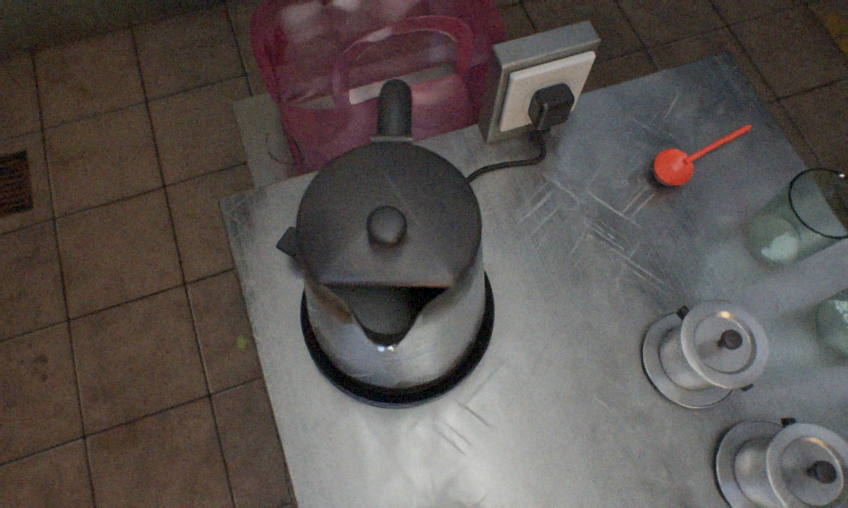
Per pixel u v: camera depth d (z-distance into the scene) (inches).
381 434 19.93
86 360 54.23
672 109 25.15
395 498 19.19
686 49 69.46
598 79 67.48
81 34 68.28
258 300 21.59
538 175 23.79
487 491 19.33
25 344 54.66
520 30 69.89
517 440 19.96
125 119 64.07
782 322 21.71
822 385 20.87
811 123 65.93
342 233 13.50
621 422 20.25
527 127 24.05
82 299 56.39
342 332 15.26
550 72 20.25
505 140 24.37
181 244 58.77
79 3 64.72
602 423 20.22
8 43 66.10
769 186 23.86
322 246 13.45
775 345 21.38
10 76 65.85
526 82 20.31
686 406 20.49
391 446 19.80
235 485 50.56
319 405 20.24
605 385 20.71
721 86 25.67
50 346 54.65
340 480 19.36
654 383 20.32
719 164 24.19
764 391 20.74
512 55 19.85
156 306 56.31
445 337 15.91
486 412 20.28
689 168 23.70
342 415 20.14
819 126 65.80
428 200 13.86
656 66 68.47
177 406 53.00
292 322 21.31
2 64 66.44
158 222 59.59
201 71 66.66
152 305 56.34
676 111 25.12
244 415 52.77
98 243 58.59
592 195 23.51
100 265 57.73
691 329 18.62
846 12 72.22
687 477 19.62
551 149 24.26
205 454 51.43
